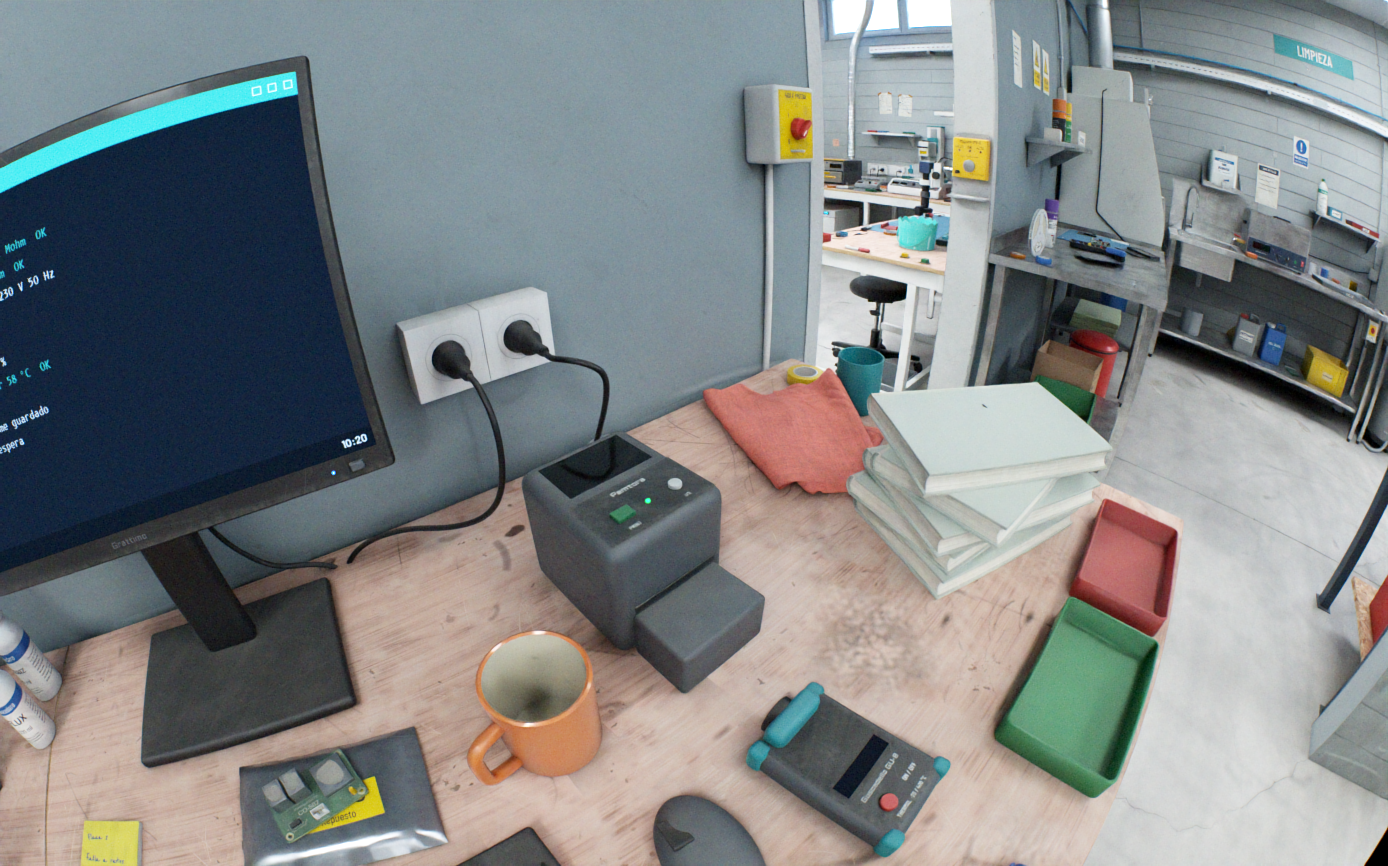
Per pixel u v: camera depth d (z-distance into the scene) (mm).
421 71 470
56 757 220
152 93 230
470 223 558
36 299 211
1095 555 407
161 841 200
